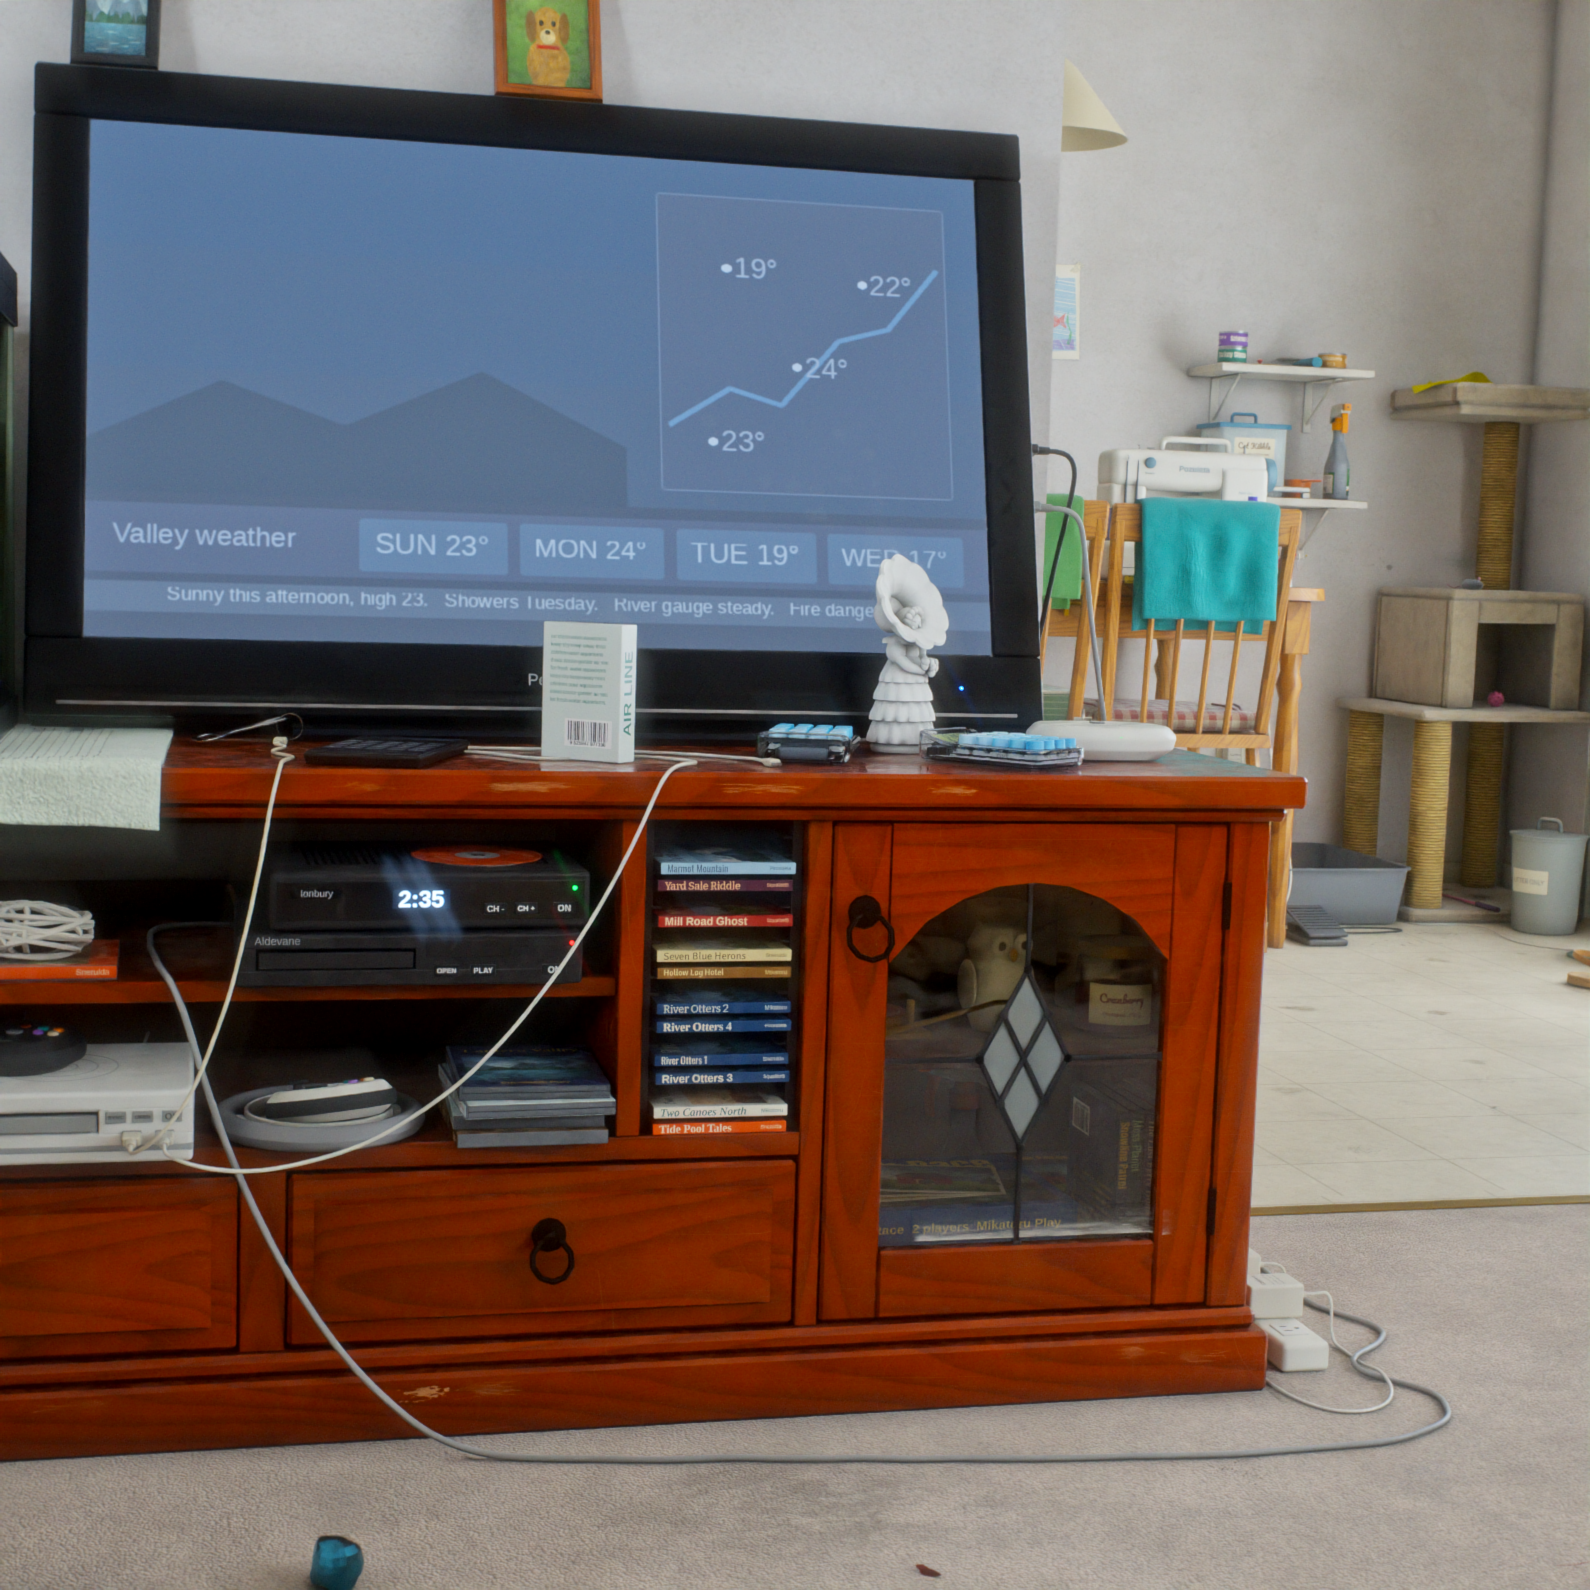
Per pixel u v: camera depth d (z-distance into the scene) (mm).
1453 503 5824
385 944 2078
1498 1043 4059
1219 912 2274
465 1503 1990
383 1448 2105
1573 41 5675
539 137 2455
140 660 2288
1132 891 2251
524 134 2451
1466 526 5839
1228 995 2283
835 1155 2210
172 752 2147
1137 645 5673
